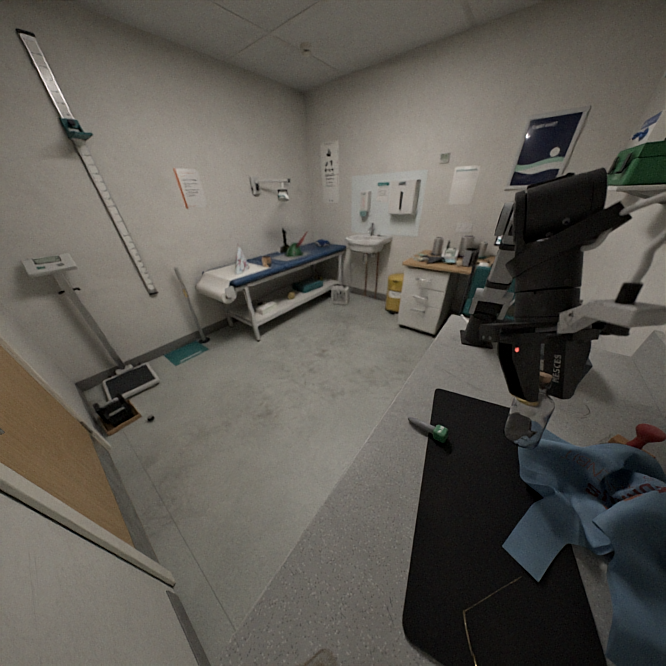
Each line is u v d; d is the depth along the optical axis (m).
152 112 1.737
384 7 1.478
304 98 2.673
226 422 1.600
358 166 2.644
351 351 2.250
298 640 0.262
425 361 0.673
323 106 2.585
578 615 0.267
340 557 0.320
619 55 1.410
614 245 1.109
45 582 0.425
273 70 2.170
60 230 1.564
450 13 1.555
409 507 0.367
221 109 2.075
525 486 0.382
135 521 1.051
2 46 1.222
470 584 0.290
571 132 1.641
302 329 2.649
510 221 0.428
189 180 2.049
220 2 1.383
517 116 1.763
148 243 1.958
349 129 2.527
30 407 0.856
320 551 0.326
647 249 0.182
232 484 1.254
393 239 2.775
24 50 1.272
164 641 0.639
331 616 0.276
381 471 0.415
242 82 2.140
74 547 0.560
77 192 1.571
